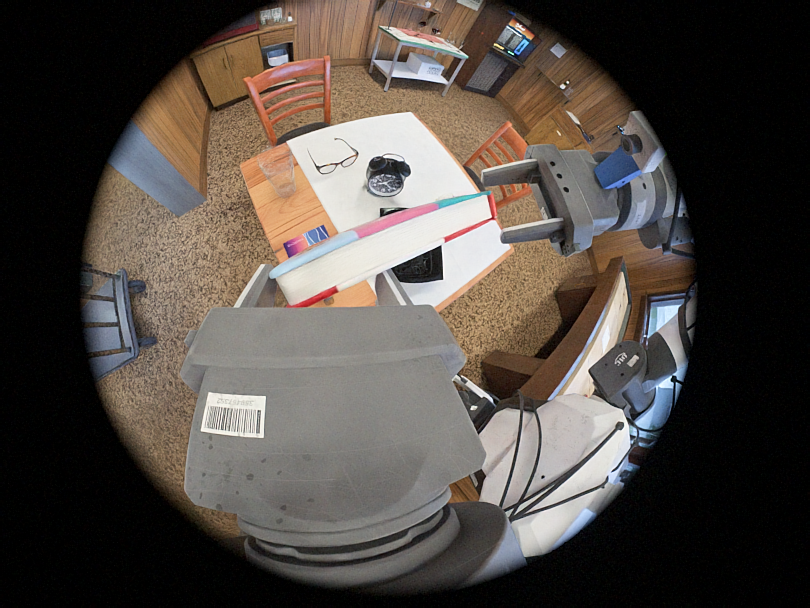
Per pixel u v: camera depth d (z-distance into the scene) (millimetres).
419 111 1651
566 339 897
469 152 1720
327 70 560
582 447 125
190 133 743
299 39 929
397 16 906
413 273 528
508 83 1883
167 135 481
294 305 104
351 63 1525
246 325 54
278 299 1125
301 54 1144
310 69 531
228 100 1033
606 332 907
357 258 110
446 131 1690
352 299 499
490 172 156
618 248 1665
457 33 1189
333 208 515
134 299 763
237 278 1066
